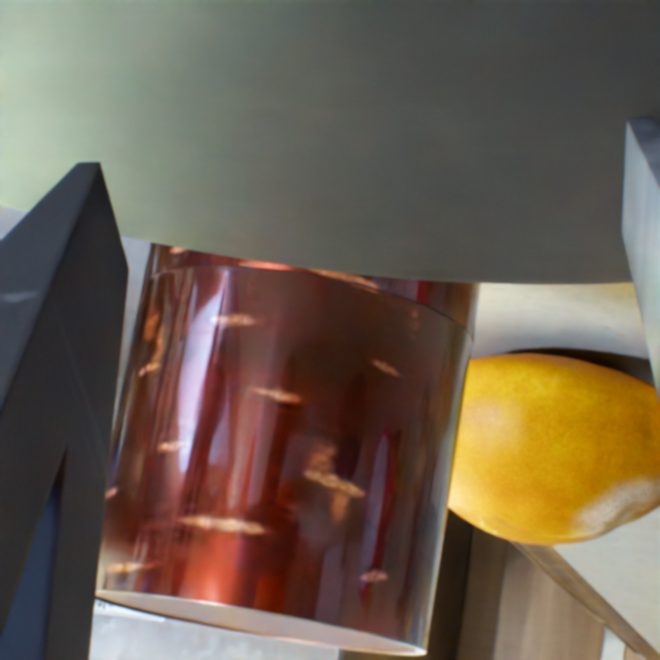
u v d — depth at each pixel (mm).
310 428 370
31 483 94
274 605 360
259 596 360
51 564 99
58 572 99
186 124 198
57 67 187
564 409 549
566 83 172
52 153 214
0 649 97
